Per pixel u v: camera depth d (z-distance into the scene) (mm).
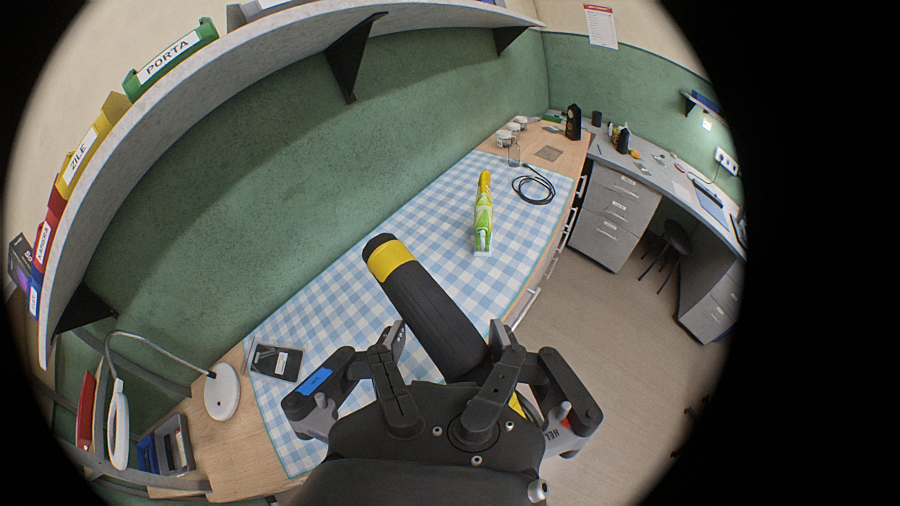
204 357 424
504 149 625
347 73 321
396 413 59
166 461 202
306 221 462
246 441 269
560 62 714
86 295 148
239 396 354
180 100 120
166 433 297
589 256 945
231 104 265
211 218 332
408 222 551
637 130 490
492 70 570
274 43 146
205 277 365
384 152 496
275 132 338
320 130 386
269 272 459
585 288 908
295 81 309
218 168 304
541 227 377
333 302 464
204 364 431
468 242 435
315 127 377
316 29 162
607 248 782
